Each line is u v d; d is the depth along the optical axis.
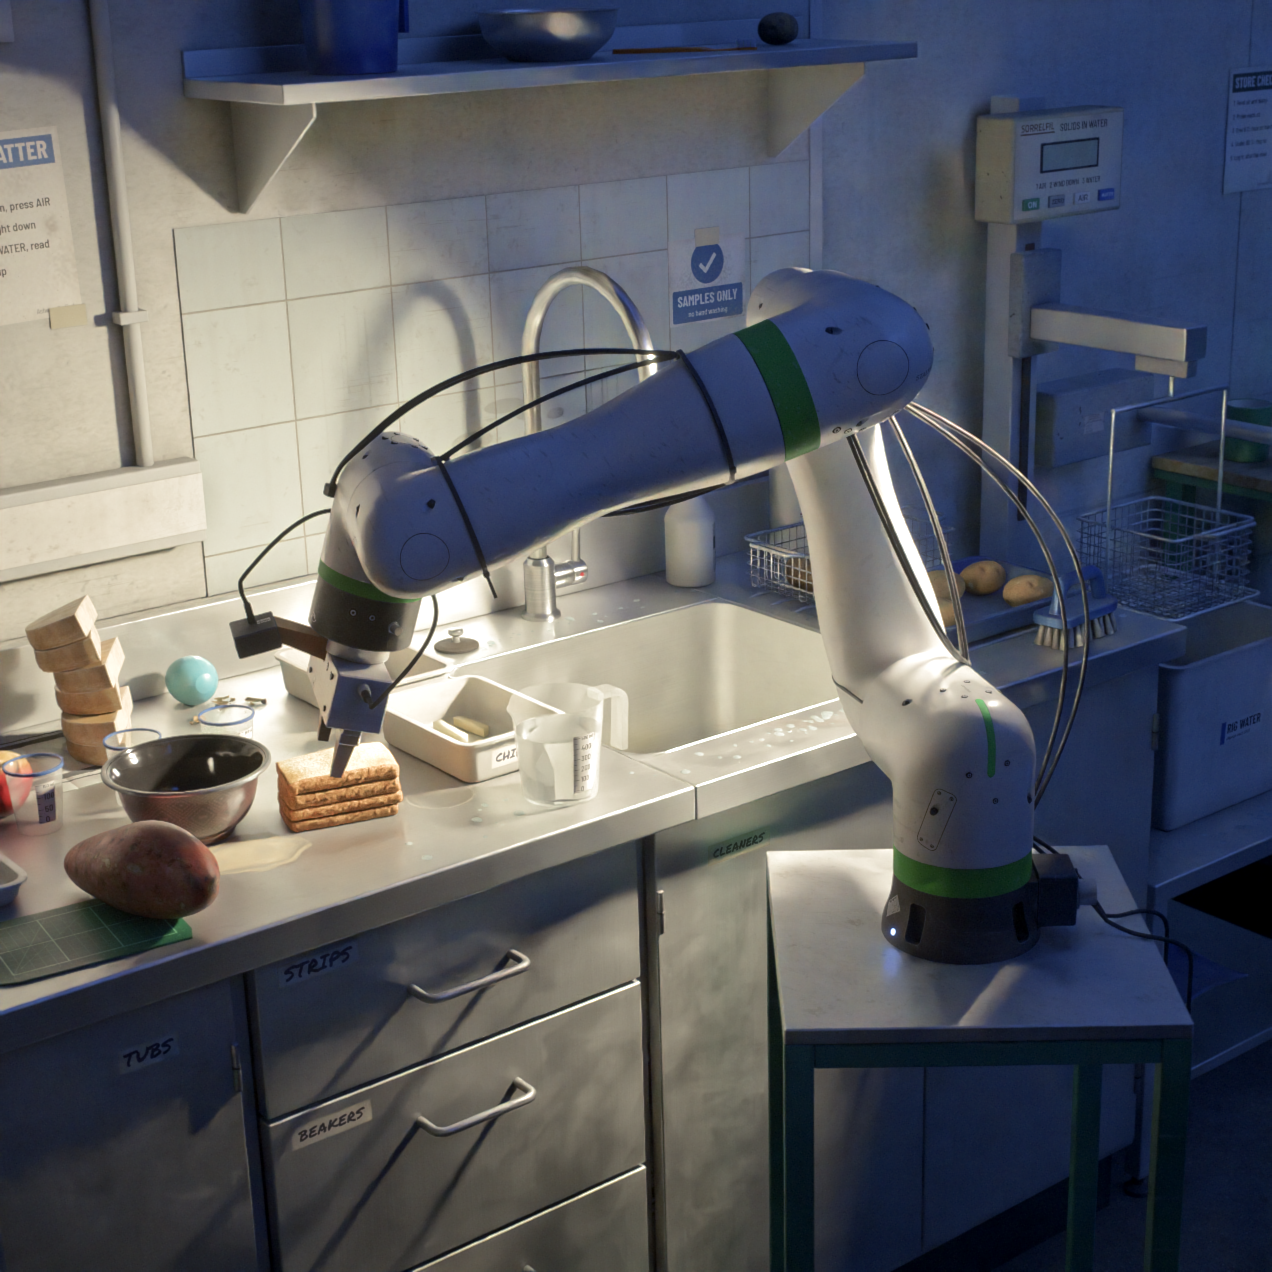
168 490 2.518
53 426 2.449
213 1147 2.007
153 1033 1.937
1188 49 3.528
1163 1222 1.972
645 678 2.841
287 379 2.621
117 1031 1.913
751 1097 2.456
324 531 2.704
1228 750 3.126
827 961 2.042
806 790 2.394
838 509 2.090
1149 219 3.567
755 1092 2.458
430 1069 2.149
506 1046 2.205
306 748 2.391
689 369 1.840
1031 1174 2.833
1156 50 3.480
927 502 2.097
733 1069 2.426
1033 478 3.393
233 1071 1.998
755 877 2.376
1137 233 3.556
